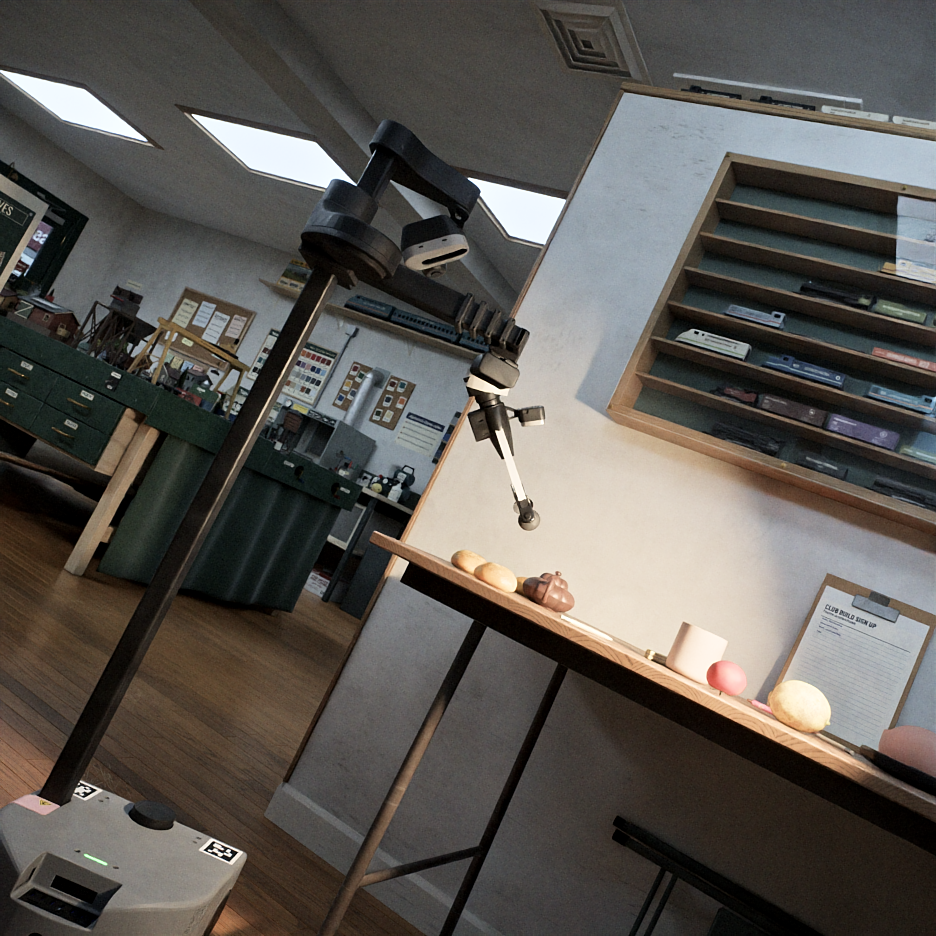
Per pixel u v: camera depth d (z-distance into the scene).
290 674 3.499
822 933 1.559
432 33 3.374
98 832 1.283
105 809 1.361
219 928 1.478
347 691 2.048
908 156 1.920
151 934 1.174
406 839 1.892
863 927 1.539
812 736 1.333
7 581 2.950
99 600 3.263
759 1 2.460
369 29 3.556
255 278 8.012
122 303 3.797
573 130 3.600
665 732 1.757
